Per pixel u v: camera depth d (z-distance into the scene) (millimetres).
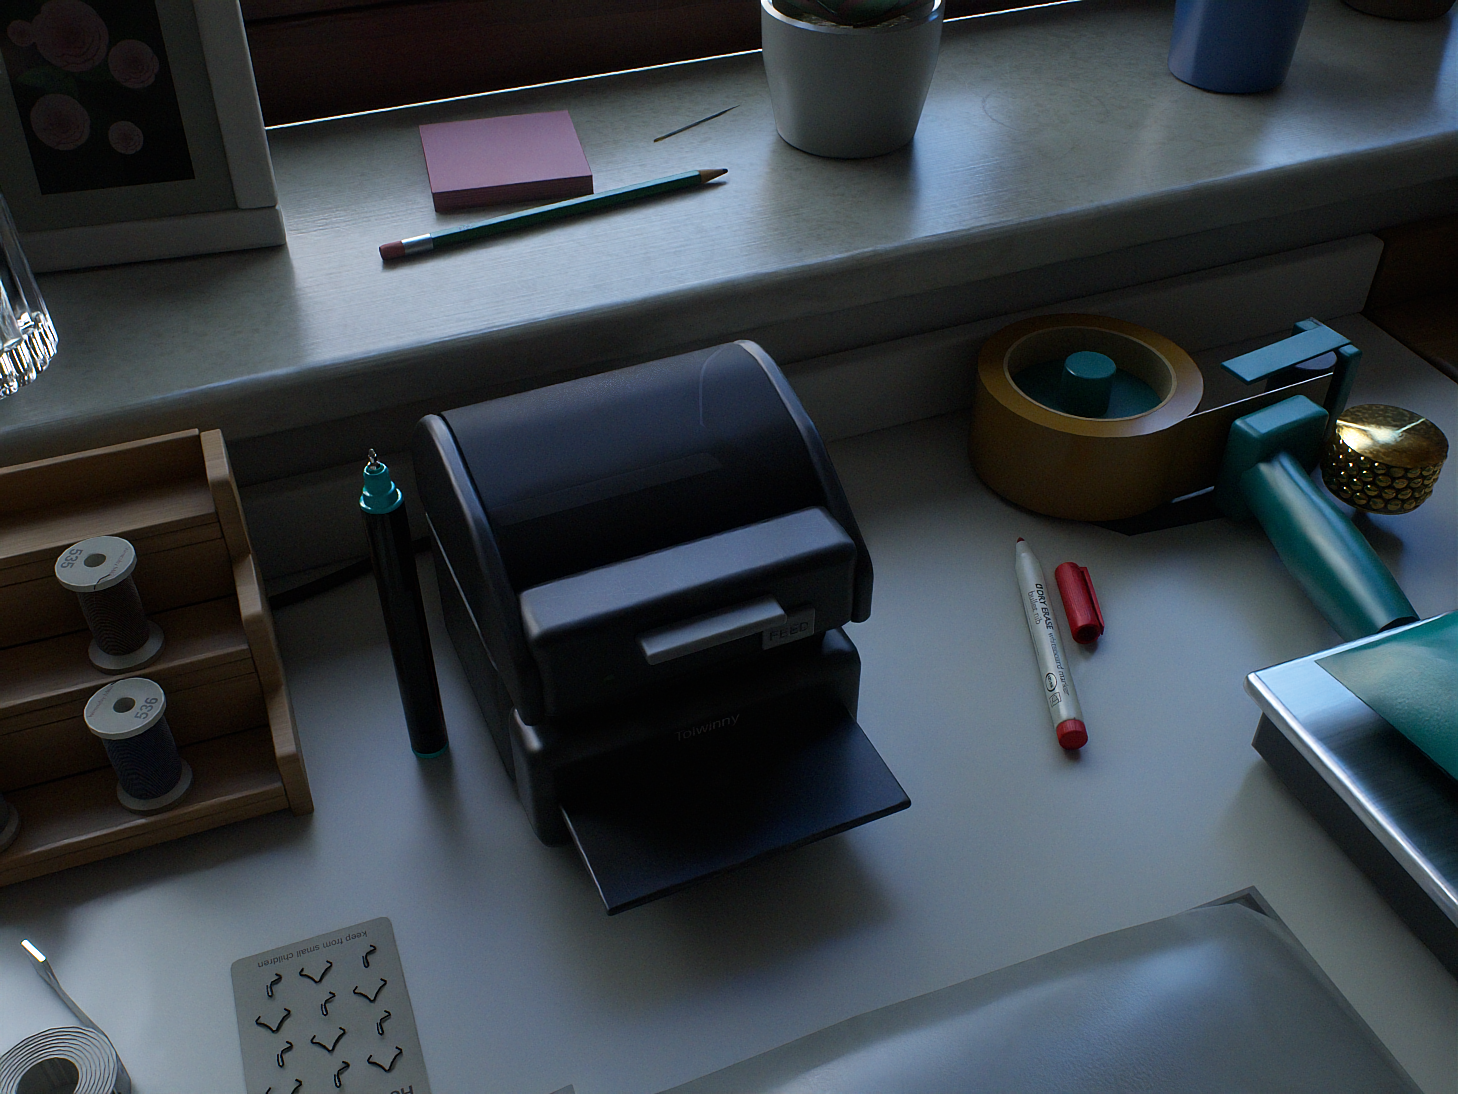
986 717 582
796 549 489
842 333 702
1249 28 759
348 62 749
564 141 719
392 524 489
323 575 648
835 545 491
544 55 786
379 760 565
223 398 574
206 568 552
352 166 721
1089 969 439
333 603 634
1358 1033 438
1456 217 807
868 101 697
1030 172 715
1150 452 649
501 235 667
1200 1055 414
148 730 508
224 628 550
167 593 553
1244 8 753
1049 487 663
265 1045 471
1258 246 774
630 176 713
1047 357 716
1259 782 556
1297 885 520
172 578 550
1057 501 666
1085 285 744
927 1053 409
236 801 528
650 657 464
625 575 479
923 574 648
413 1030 475
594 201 680
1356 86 794
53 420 558
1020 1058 410
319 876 524
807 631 501
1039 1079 404
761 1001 485
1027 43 841
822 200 693
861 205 689
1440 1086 461
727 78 803
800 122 716
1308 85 795
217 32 608
